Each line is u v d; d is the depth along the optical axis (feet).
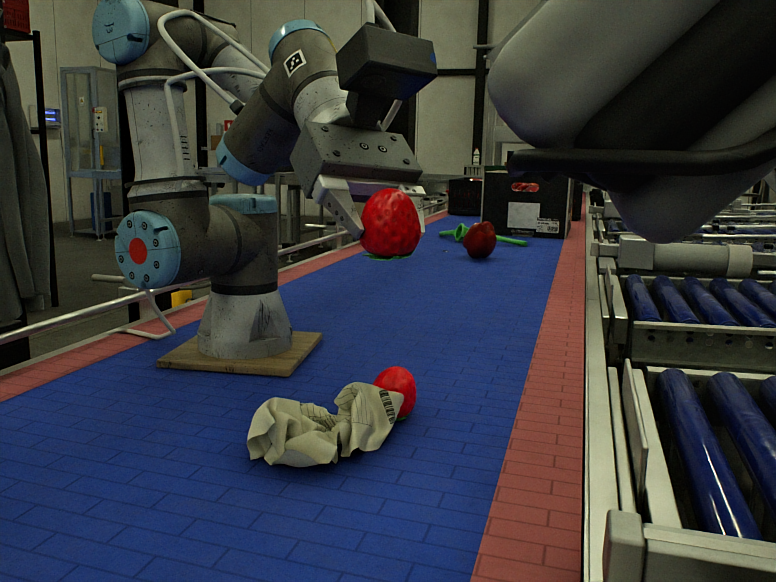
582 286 4.694
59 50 32.691
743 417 2.299
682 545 1.303
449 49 35.601
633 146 0.624
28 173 6.384
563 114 0.652
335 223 6.417
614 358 12.710
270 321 2.829
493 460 1.975
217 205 2.691
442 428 2.200
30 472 1.829
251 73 2.334
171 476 1.831
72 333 13.566
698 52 0.597
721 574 1.261
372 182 1.767
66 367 2.716
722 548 1.291
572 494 1.783
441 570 1.443
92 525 1.580
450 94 36.015
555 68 0.641
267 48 38.636
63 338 13.194
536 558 1.493
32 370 2.668
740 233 7.976
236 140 2.123
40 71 14.754
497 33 34.727
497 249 6.462
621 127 0.626
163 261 2.333
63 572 1.399
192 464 1.905
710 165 0.583
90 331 13.748
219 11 39.106
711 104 0.603
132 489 1.755
